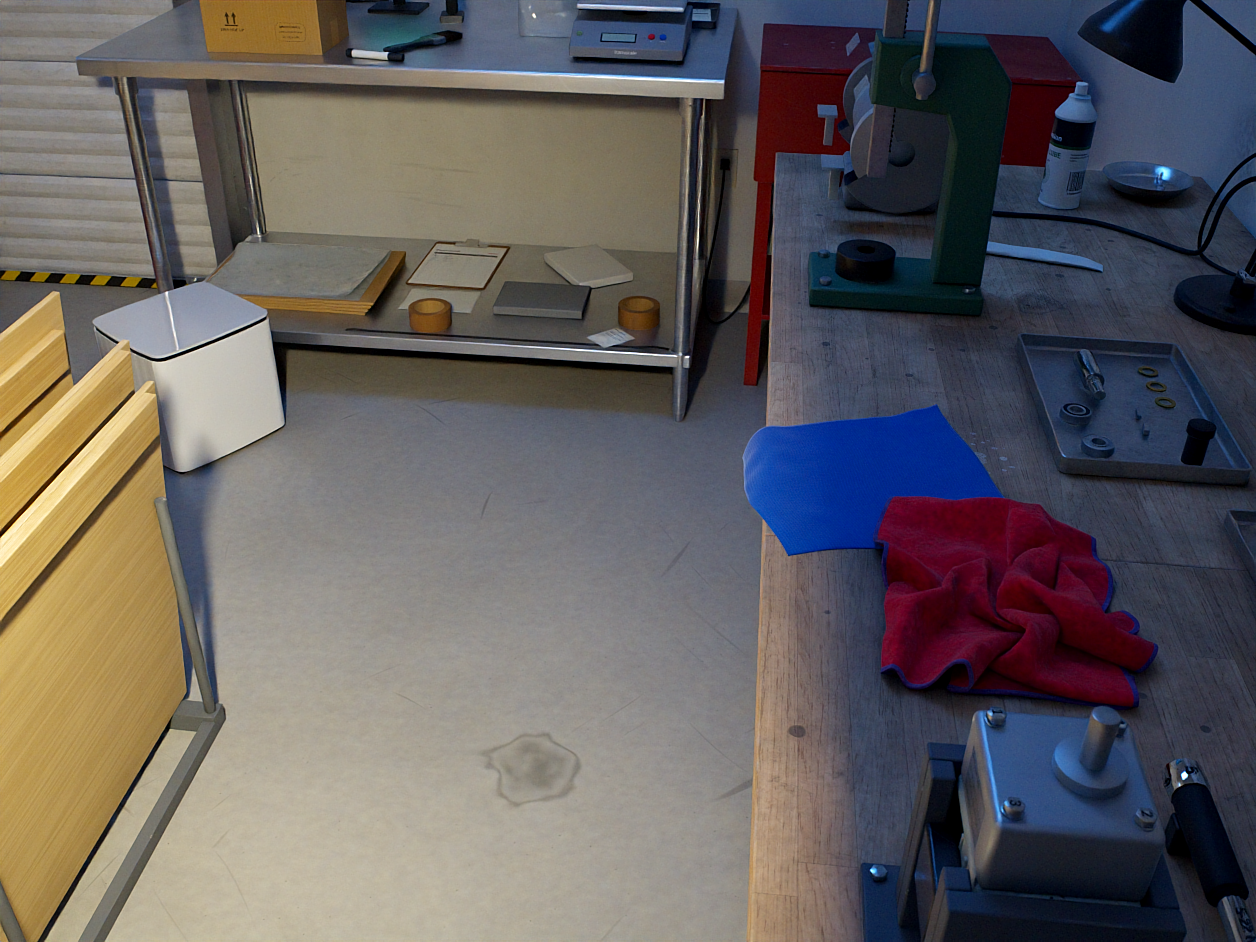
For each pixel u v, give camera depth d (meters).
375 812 2.021
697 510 2.794
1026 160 2.879
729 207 3.543
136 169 2.917
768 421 1.358
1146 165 2.072
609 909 1.864
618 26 2.728
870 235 1.839
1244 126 1.947
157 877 1.898
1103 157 2.752
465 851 1.955
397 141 3.549
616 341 3.079
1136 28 1.415
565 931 1.829
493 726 2.197
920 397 1.409
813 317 1.589
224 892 1.877
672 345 3.065
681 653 2.373
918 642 1.015
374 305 3.246
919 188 1.805
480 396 3.237
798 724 0.954
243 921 1.832
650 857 1.950
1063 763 0.643
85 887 1.878
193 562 2.599
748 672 2.329
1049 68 2.852
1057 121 1.897
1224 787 0.900
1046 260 1.753
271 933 1.815
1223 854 0.780
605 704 2.249
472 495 2.834
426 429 3.087
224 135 3.576
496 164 3.553
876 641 1.040
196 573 2.567
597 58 2.741
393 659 2.346
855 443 1.316
